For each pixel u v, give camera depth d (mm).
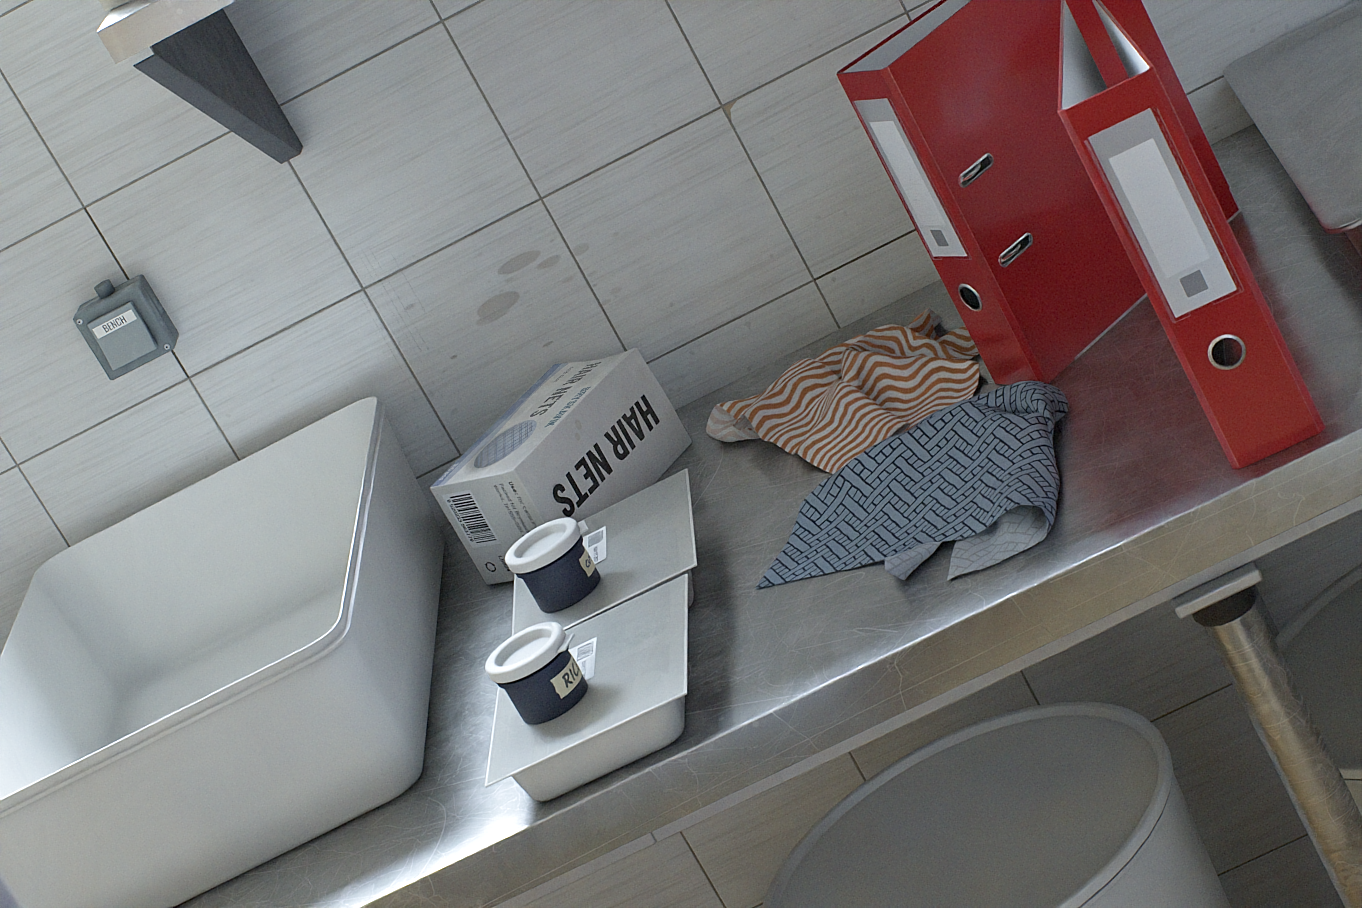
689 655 2618
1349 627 2893
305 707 2608
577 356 3168
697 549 2814
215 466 3200
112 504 3212
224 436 3190
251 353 3158
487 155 3092
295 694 2603
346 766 2633
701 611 2686
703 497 2918
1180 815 2824
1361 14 2994
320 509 3171
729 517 2843
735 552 2764
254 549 3183
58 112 3066
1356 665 2827
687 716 2514
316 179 3097
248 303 3140
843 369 2909
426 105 3073
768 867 3378
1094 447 2587
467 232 3120
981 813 2923
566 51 3058
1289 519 2403
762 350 3171
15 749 2887
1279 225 2814
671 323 3158
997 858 2837
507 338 3160
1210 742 3338
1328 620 2923
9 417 3176
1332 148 2725
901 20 3055
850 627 2512
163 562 3186
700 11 3047
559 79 3067
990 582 2459
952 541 2561
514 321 3154
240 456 3197
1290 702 2498
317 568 3189
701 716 2502
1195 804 3364
